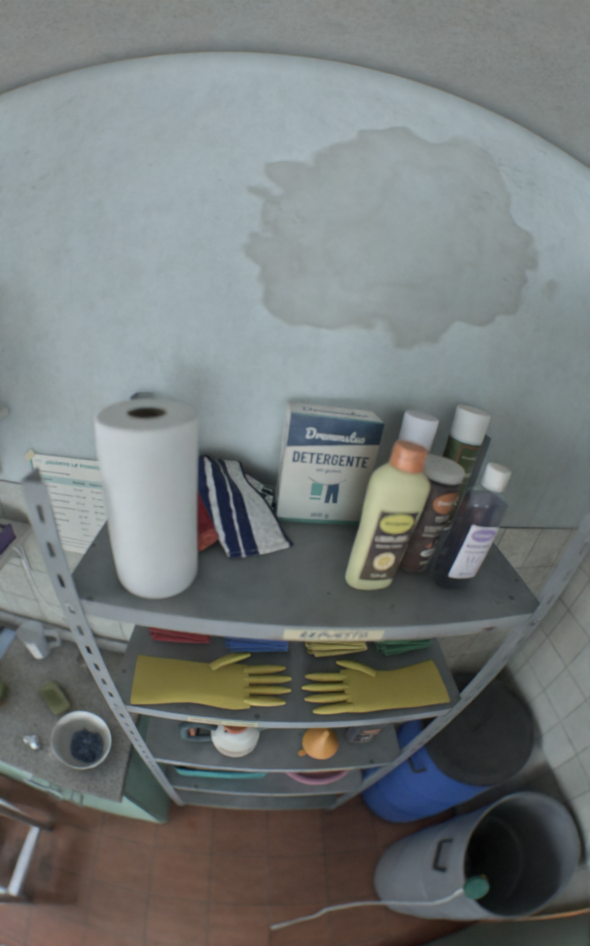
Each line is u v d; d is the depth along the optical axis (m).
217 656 0.635
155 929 0.422
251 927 0.507
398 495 0.383
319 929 0.504
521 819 0.602
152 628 0.655
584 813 0.425
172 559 0.378
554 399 0.642
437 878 0.455
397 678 0.609
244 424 0.656
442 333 0.585
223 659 0.620
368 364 0.611
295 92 0.382
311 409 0.536
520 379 0.623
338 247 0.519
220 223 0.495
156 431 0.305
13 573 0.827
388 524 0.401
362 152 0.439
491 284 0.540
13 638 0.871
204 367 0.605
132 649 0.610
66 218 0.463
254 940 0.444
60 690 0.753
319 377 0.620
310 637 0.394
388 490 0.382
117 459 0.310
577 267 0.507
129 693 0.518
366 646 0.684
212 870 0.754
